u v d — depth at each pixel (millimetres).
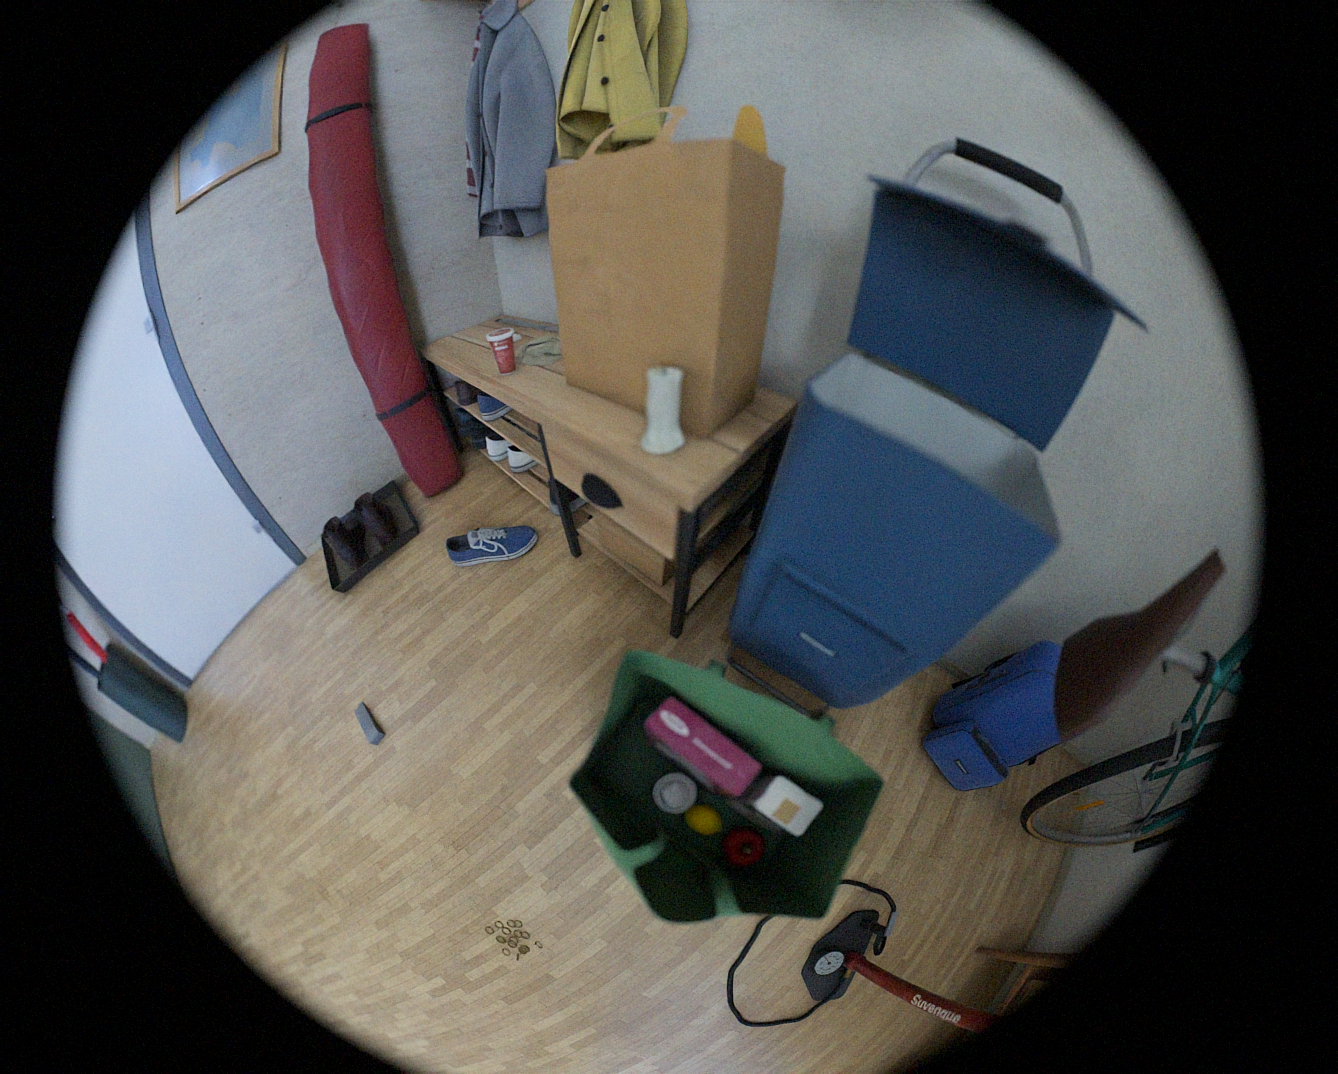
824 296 471
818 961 223
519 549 916
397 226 618
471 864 391
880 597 349
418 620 771
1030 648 366
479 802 493
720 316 373
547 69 297
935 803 444
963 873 283
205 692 374
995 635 529
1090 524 280
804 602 436
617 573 904
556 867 420
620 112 297
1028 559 198
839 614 402
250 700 460
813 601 423
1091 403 216
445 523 1009
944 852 346
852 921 287
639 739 621
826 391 382
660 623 809
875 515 305
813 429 312
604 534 787
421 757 534
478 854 411
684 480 448
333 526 786
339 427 825
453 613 796
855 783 344
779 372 623
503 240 874
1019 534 197
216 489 466
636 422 541
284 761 394
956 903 228
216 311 262
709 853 446
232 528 553
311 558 870
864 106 194
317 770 423
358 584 824
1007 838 294
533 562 920
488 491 1112
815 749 373
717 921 344
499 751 578
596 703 672
